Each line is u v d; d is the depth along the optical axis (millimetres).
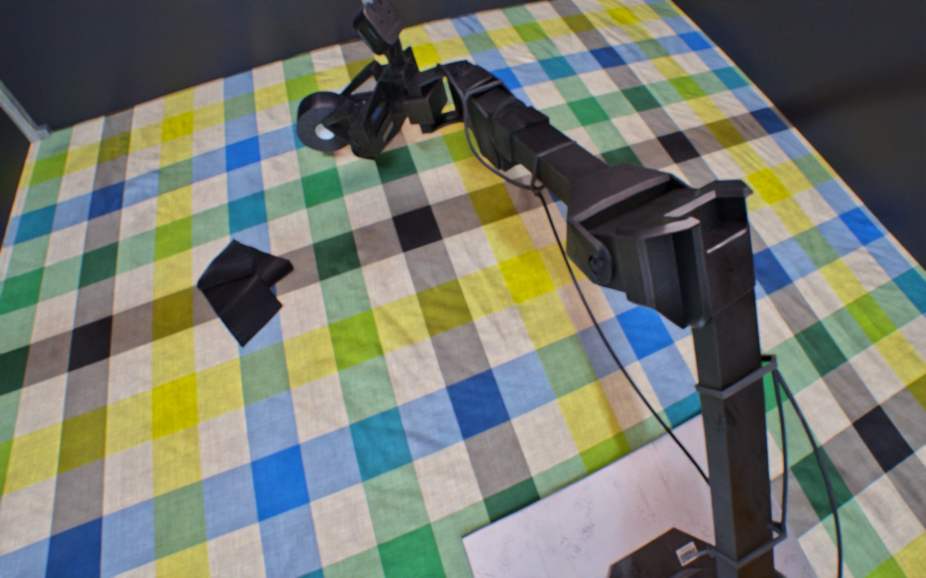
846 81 762
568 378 607
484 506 526
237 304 639
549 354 623
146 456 535
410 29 1006
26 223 716
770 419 580
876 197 761
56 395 568
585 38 1009
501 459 553
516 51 971
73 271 669
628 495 522
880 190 752
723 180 293
